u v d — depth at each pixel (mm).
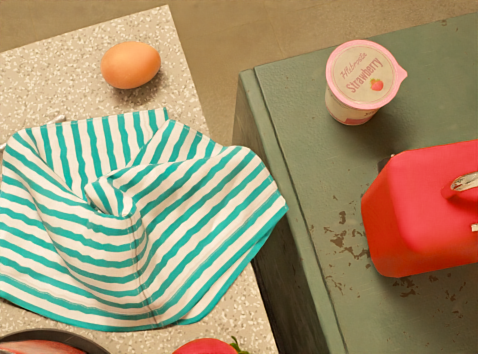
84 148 727
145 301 676
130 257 653
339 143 768
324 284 746
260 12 1718
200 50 1705
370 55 712
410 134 769
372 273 746
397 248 632
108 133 729
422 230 597
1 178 726
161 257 700
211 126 1674
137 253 656
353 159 765
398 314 739
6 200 718
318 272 747
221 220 710
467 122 770
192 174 691
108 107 736
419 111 773
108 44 747
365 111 720
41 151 723
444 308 739
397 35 788
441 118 771
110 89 739
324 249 750
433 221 595
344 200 758
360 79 708
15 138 713
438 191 599
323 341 751
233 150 713
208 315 701
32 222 715
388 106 774
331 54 713
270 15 1717
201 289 700
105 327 699
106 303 686
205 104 1683
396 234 621
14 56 747
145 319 689
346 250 750
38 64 745
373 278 745
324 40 1705
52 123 730
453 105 774
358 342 735
